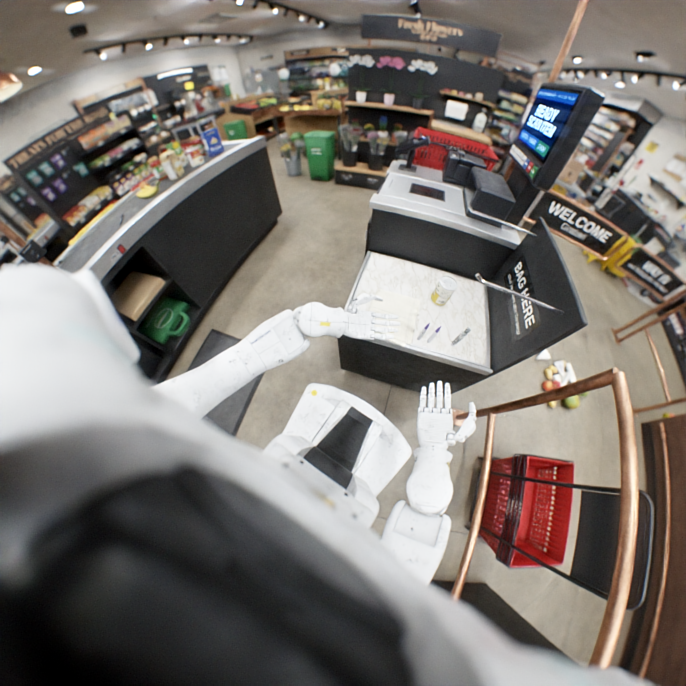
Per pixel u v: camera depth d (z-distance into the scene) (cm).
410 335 74.6
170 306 133.6
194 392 30.0
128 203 90.3
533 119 45.3
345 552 8.5
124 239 70.2
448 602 5.4
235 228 145.1
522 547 60.3
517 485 66.1
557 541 52.3
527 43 166.2
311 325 42.8
